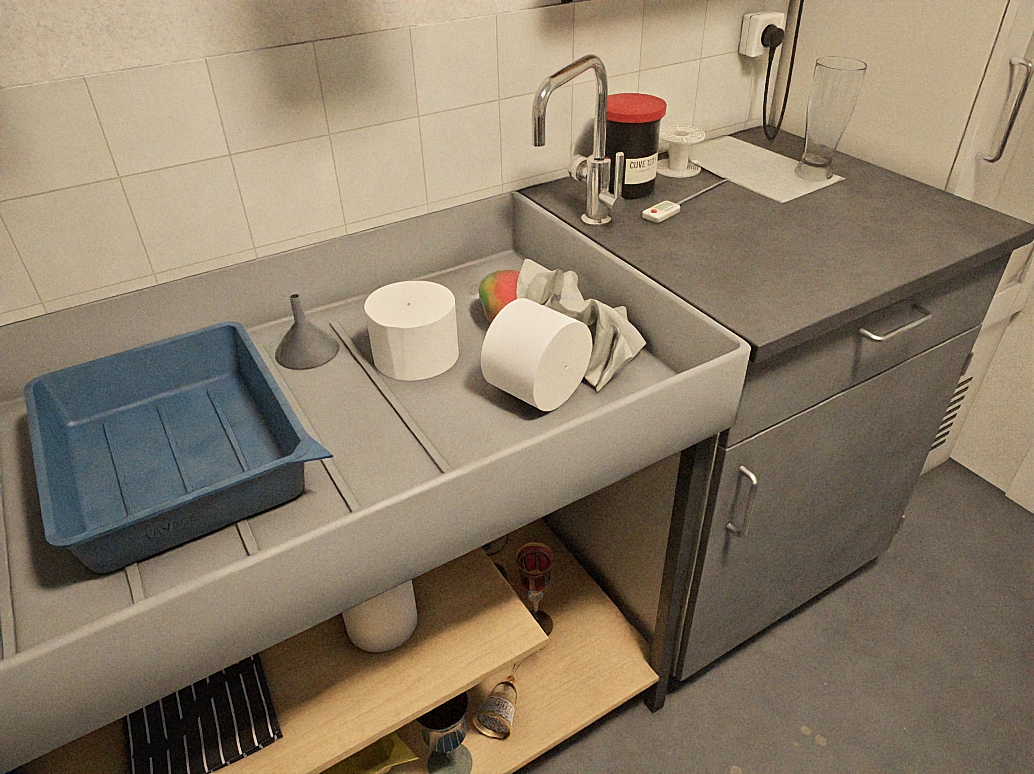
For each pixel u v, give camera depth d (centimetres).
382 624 110.8
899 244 120.5
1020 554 186.2
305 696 109.2
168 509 82.4
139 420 105.9
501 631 117.3
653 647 144.5
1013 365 189.3
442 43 117.8
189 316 118.8
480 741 137.2
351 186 122.1
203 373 112.0
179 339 108.3
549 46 127.9
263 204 116.0
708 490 119.9
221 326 110.7
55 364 111.7
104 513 92.0
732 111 158.2
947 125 132.9
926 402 143.2
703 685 160.0
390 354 111.4
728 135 160.5
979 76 125.7
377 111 118.0
